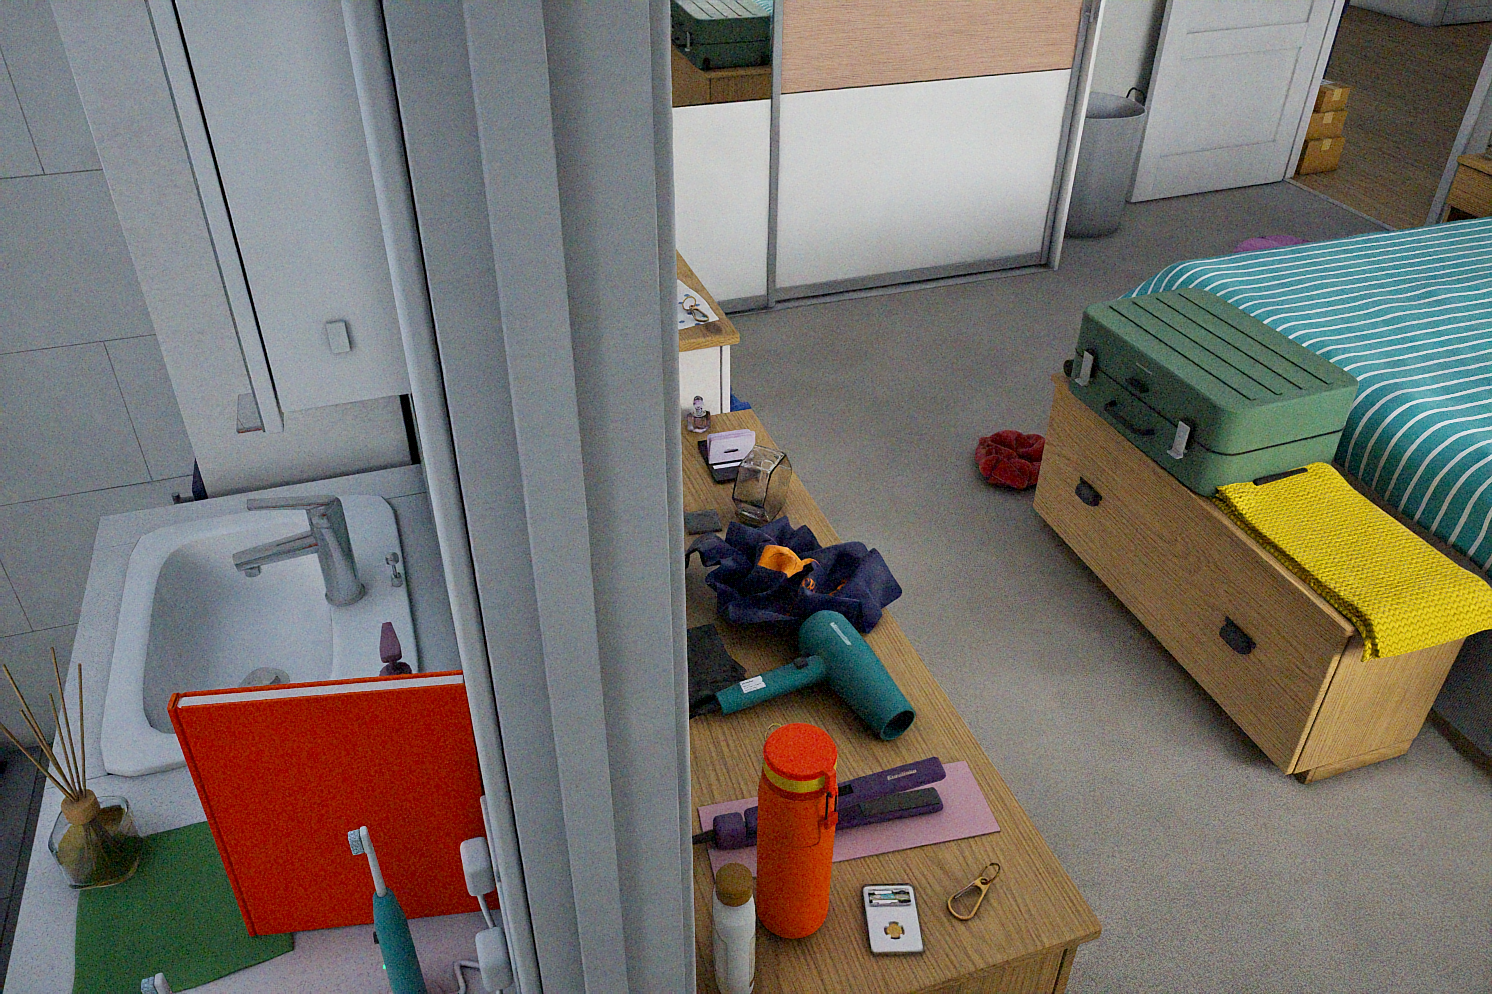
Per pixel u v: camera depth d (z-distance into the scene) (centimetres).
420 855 108.3
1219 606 242.7
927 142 409.0
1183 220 497.0
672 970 81.4
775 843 112.0
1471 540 229.3
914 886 126.8
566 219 48.2
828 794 107.6
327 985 107.8
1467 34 785.1
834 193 408.1
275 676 156.1
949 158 415.4
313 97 90.7
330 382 104.2
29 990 107.1
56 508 215.9
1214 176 521.0
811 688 152.1
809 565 161.5
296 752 98.4
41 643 230.3
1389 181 540.2
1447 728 250.9
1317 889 216.5
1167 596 259.4
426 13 42.1
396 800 103.6
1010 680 262.1
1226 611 240.8
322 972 108.9
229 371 166.9
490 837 97.3
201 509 170.7
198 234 155.1
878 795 130.4
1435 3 793.7
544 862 70.5
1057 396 287.8
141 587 153.8
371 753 99.8
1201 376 240.6
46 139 181.9
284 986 107.7
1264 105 510.8
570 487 54.3
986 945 120.9
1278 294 290.6
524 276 47.8
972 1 385.3
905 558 299.1
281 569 169.3
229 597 168.0
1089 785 236.8
